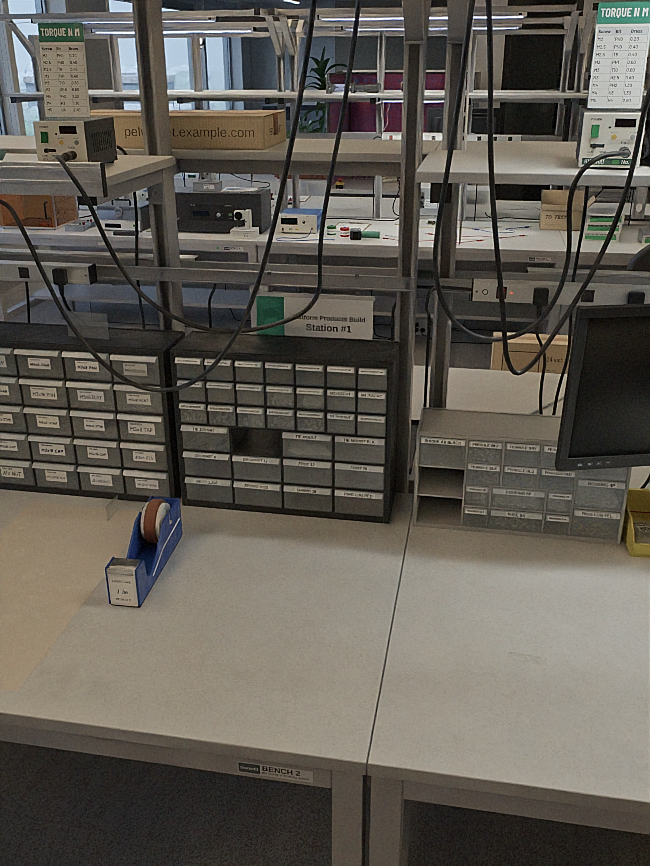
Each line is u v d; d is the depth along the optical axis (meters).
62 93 1.617
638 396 1.602
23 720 1.403
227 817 2.203
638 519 1.977
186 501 2.050
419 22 1.643
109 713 1.402
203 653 1.543
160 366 1.916
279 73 5.557
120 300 5.909
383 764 1.297
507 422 1.915
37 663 1.518
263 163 1.966
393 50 13.693
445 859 2.084
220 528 1.955
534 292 1.791
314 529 1.949
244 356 1.868
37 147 1.606
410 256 1.909
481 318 5.485
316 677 1.481
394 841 1.364
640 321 1.531
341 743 1.338
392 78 7.770
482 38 7.710
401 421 2.074
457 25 1.639
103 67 8.826
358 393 1.845
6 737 1.437
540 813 1.285
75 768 2.358
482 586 1.735
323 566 1.806
